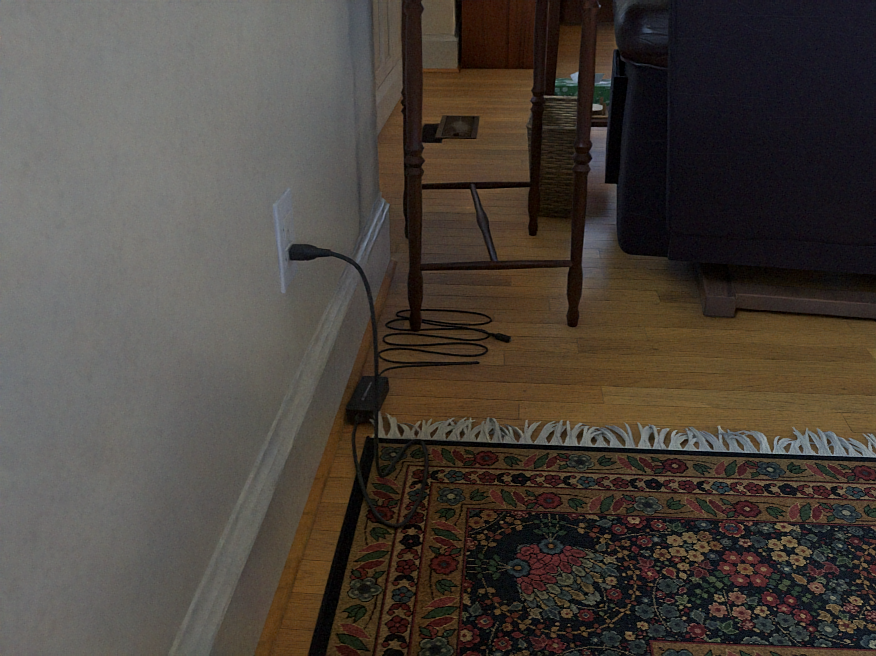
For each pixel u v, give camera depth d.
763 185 1.475
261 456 0.950
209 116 0.756
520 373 1.461
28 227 0.471
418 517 1.116
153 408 0.655
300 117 1.089
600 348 1.539
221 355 0.813
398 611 0.968
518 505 1.137
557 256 1.932
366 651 0.916
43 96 0.481
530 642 0.926
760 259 1.577
